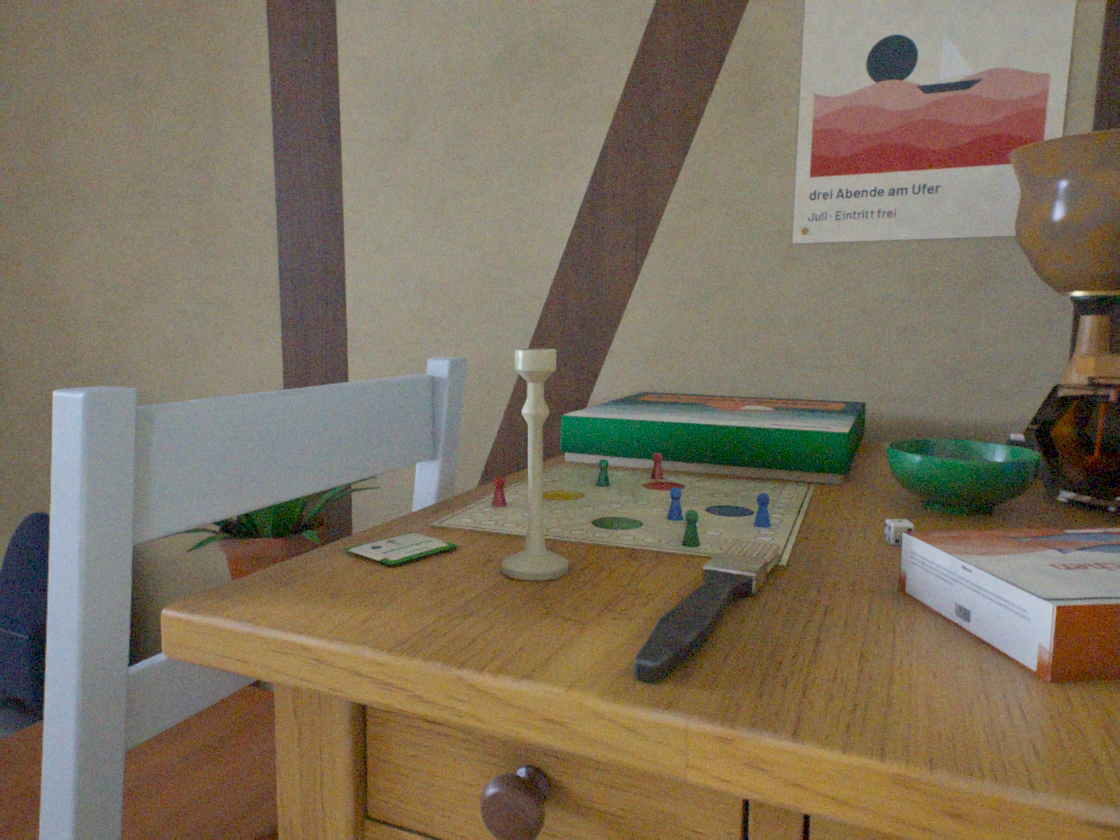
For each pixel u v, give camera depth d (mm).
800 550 562
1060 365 996
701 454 822
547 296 1259
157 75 1528
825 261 1089
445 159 1304
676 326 1182
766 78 1093
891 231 1052
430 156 1315
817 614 443
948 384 1047
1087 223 774
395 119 1333
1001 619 395
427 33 1291
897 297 1059
